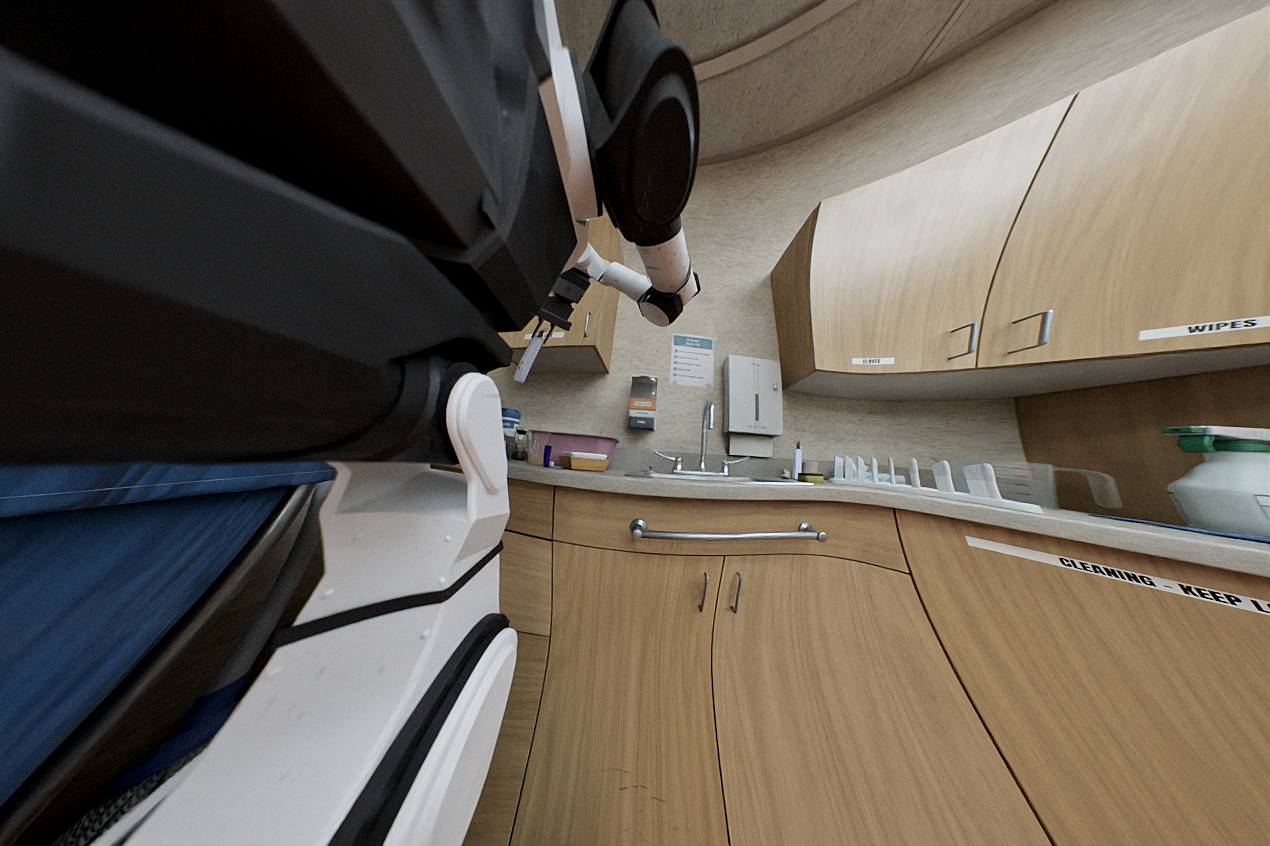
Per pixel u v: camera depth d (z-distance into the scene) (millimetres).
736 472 1193
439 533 242
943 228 941
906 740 550
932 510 550
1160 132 927
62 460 134
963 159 963
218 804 227
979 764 547
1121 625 561
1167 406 1018
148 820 228
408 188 173
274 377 129
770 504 616
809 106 1338
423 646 233
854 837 545
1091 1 1331
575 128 266
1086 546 573
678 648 587
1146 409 1031
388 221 197
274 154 186
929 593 569
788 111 1336
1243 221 888
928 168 970
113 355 114
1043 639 559
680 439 1250
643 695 581
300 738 230
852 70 1302
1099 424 1064
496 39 226
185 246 116
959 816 543
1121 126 936
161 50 168
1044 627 561
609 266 571
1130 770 545
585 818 574
